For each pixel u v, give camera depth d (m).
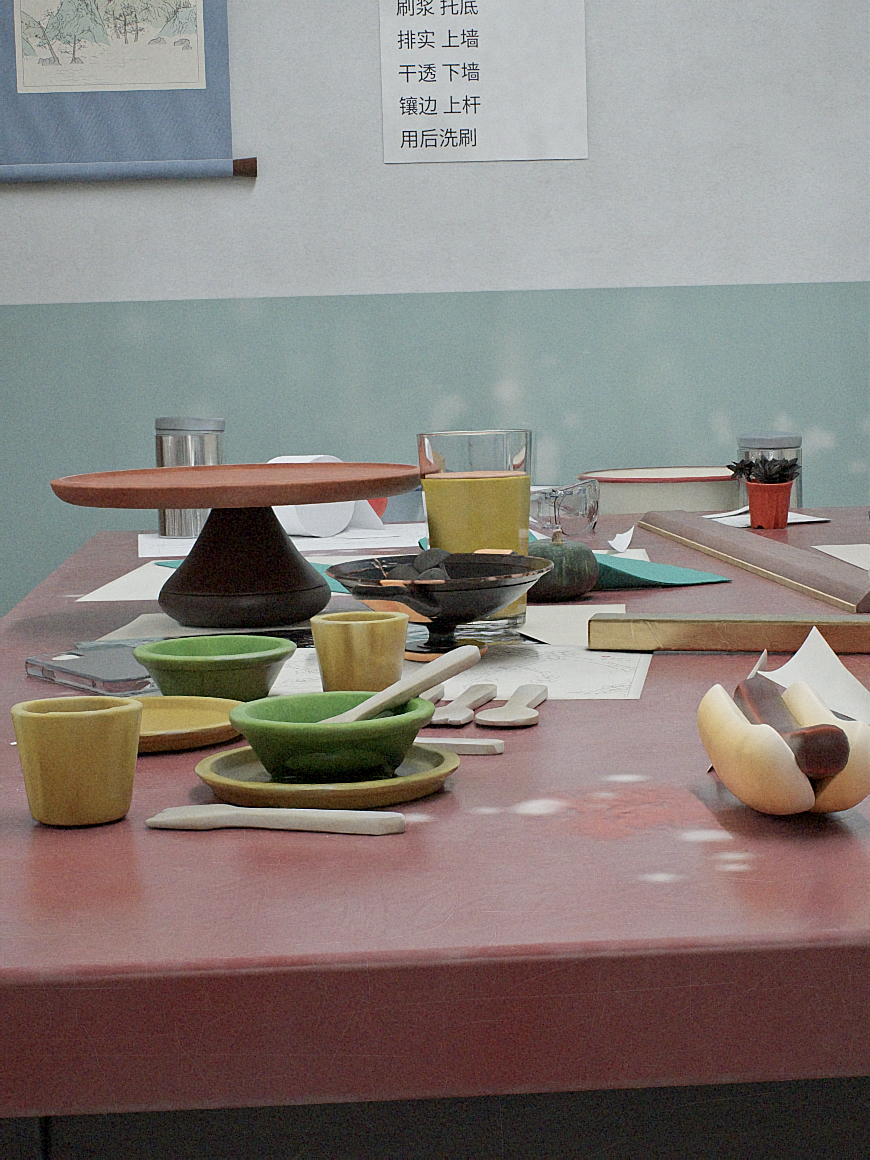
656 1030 0.765
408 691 1.064
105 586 2.038
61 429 3.164
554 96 3.156
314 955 0.759
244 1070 0.757
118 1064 0.754
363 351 3.179
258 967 0.754
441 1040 0.760
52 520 3.177
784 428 3.228
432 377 3.189
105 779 0.972
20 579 3.183
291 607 1.678
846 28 3.174
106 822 0.987
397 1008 0.758
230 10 3.118
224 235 3.150
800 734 0.905
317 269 3.164
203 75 3.108
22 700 1.356
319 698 1.086
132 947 0.774
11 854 0.927
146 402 3.167
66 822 0.973
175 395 3.169
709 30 3.162
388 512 2.855
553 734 1.181
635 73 3.162
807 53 3.174
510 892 0.837
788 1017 0.767
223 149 3.121
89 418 3.164
